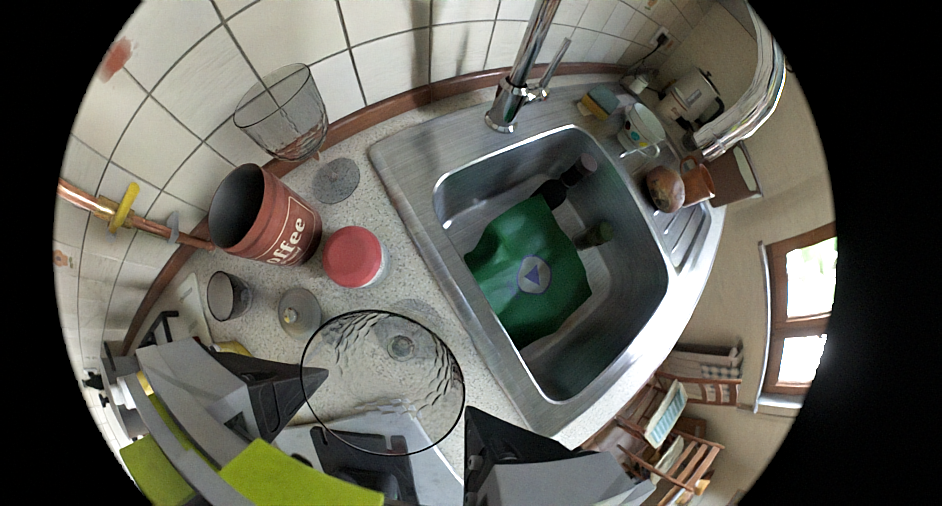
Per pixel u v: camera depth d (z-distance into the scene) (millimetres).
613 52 307
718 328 555
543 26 130
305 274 244
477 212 443
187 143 113
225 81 100
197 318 204
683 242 298
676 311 262
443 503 172
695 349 700
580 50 288
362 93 235
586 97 317
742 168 179
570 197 450
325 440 187
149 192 97
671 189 260
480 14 175
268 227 154
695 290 274
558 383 277
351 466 174
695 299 270
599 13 181
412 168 277
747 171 165
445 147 287
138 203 87
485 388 229
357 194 268
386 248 248
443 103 308
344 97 222
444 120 296
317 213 251
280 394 62
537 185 466
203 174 161
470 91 315
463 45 222
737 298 423
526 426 219
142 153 63
